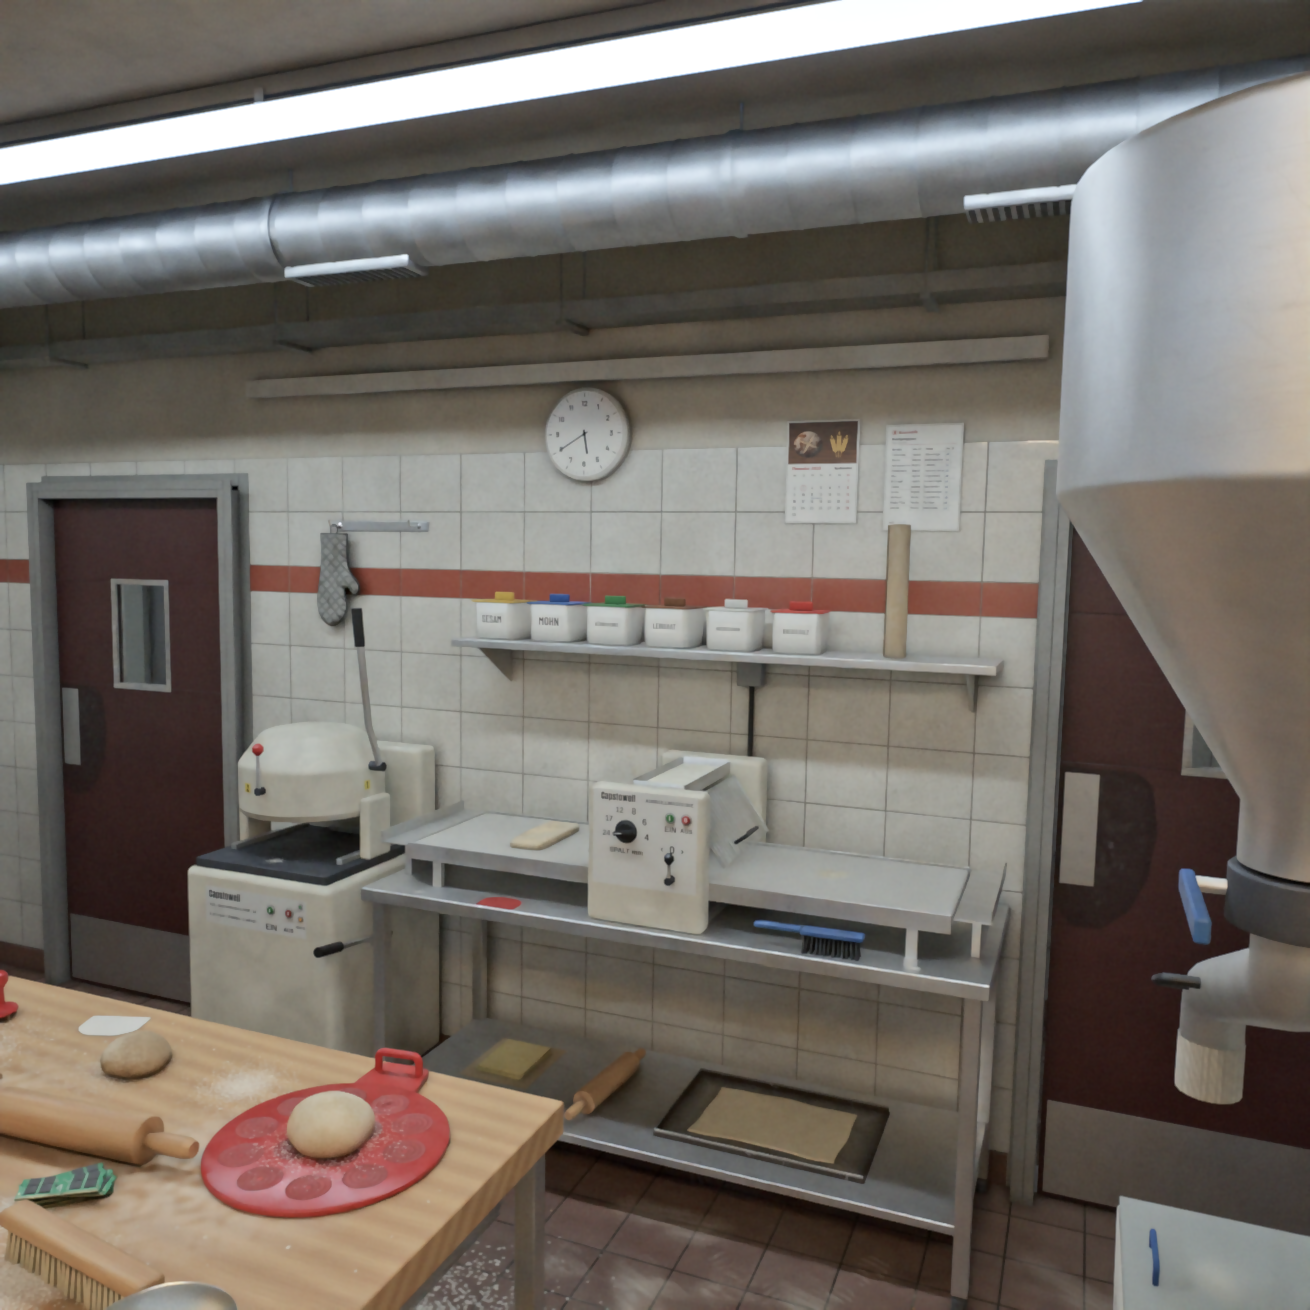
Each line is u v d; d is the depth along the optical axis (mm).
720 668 3403
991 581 3075
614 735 3561
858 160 2278
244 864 3398
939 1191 2788
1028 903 3031
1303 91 799
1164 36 2123
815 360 3166
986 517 3065
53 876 4504
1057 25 2087
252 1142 1702
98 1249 1348
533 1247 1839
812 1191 2778
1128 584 1016
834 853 3192
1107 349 952
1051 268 2769
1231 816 2877
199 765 4224
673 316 3230
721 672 3402
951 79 2327
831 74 2314
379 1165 1644
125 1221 1515
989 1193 3159
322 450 3909
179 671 4222
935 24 1901
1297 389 813
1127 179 924
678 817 2809
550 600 3462
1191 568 923
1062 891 3054
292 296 3902
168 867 4330
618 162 2488
